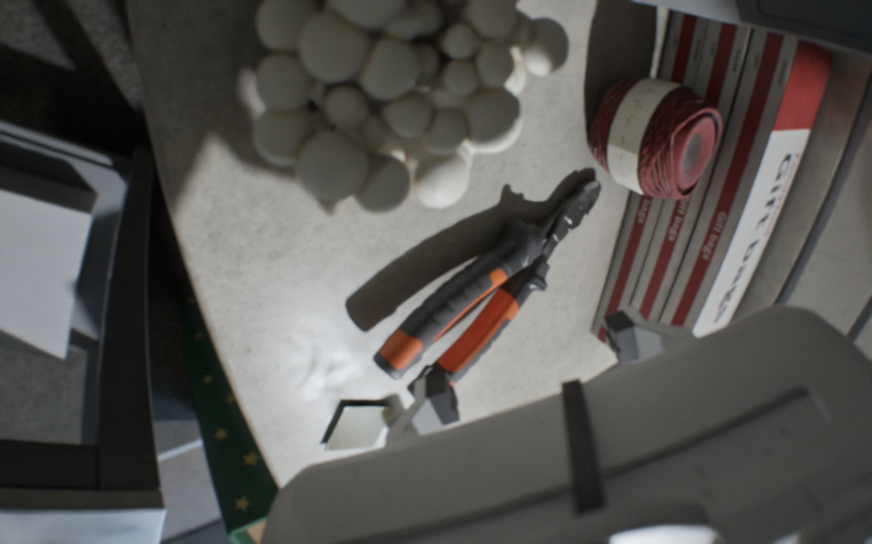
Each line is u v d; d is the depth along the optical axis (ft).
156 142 0.412
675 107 0.686
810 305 1.095
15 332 1.606
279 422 0.744
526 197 0.839
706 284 0.957
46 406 2.707
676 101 0.689
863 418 0.255
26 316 1.620
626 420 0.369
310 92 0.345
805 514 0.224
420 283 0.786
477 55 0.383
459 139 0.421
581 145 0.859
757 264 1.220
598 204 1.006
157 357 3.238
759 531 0.230
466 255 0.821
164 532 4.179
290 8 0.300
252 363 0.646
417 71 0.353
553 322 1.162
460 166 0.466
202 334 2.609
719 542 0.257
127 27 2.009
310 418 0.789
